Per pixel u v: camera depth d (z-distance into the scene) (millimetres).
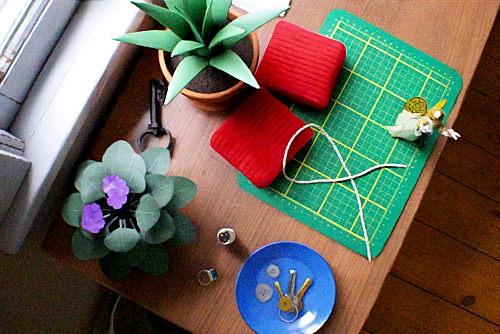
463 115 1450
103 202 557
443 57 643
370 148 624
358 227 610
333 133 627
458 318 1365
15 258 623
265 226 614
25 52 498
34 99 536
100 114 642
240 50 556
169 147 615
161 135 631
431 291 1377
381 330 1363
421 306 1372
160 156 560
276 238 611
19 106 535
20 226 517
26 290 704
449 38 647
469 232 1400
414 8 653
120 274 540
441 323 1364
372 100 633
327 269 585
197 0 440
